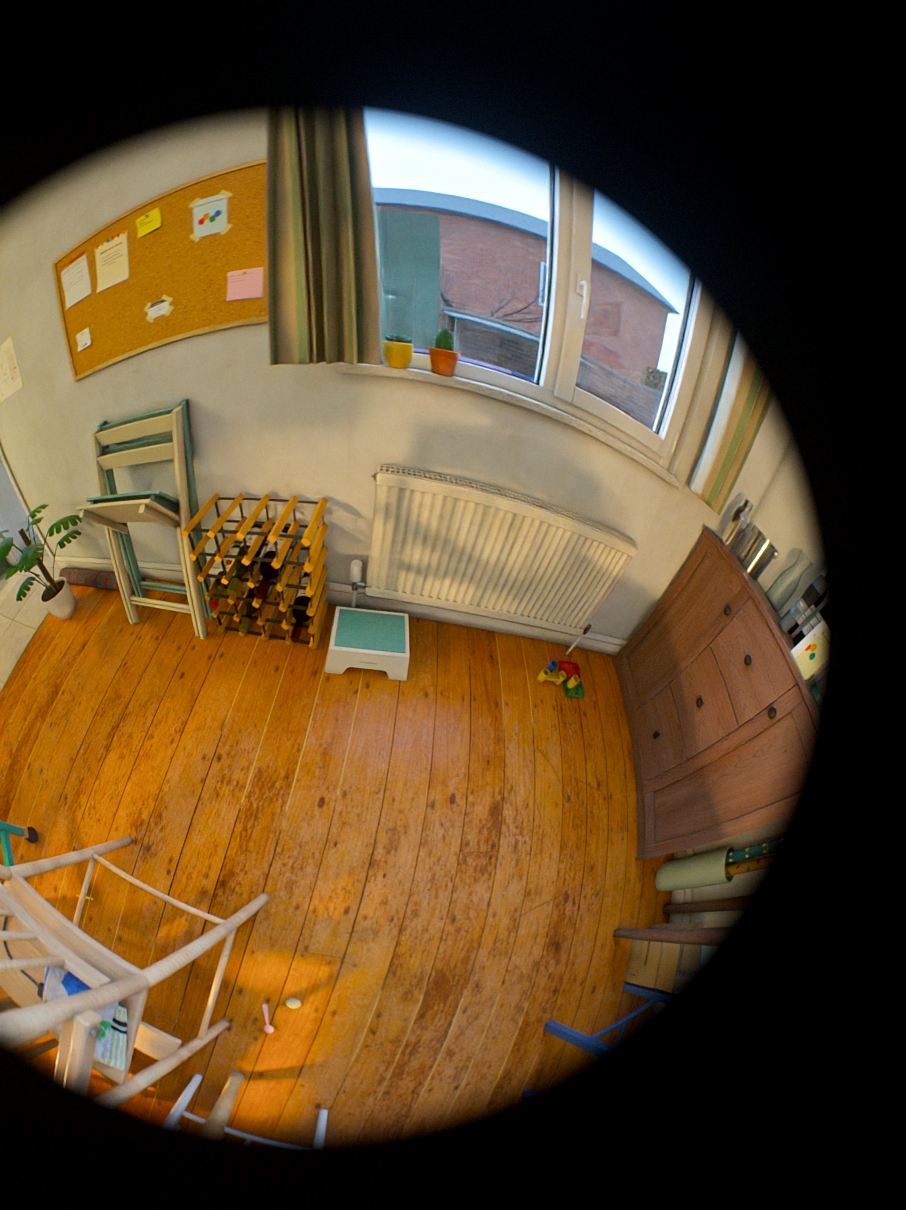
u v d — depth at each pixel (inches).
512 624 48.02
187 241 13.14
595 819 27.29
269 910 26.65
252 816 34.65
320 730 41.88
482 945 20.18
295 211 8.88
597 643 44.31
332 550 47.46
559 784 32.56
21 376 25.58
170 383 30.03
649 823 20.45
